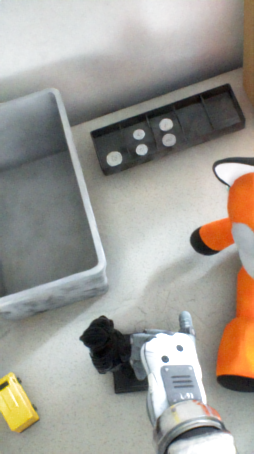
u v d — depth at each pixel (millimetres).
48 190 1014
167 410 542
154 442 535
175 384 561
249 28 867
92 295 922
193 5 915
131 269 945
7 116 928
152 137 988
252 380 787
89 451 857
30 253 978
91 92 1027
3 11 819
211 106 992
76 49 925
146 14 902
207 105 994
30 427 881
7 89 959
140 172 1003
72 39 903
